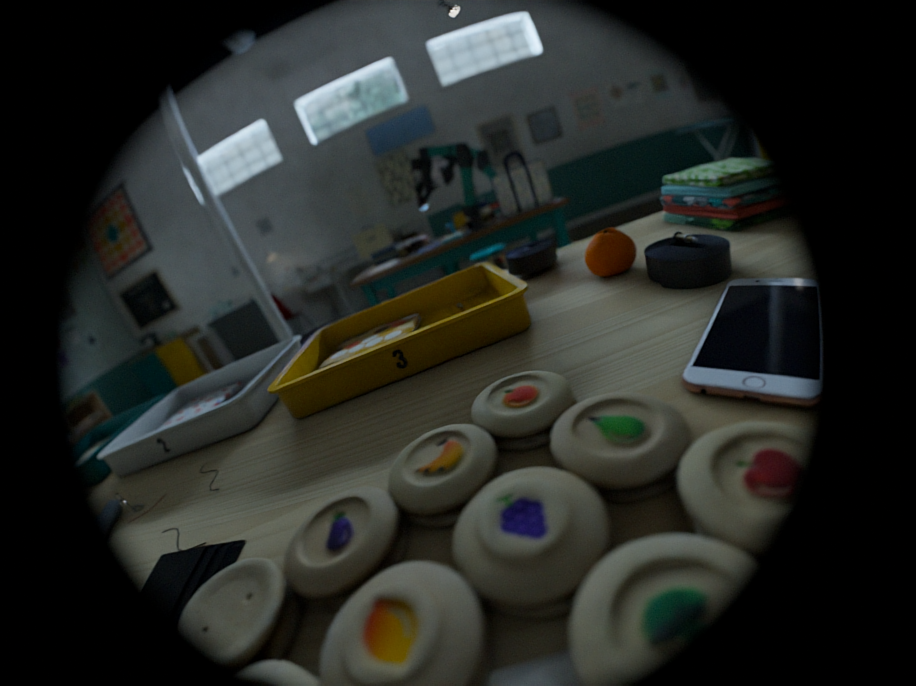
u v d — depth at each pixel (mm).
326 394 344
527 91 4220
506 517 137
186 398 589
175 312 5276
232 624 131
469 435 194
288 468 275
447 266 4552
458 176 4654
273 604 133
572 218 4911
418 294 519
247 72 3954
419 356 336
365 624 115
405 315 530
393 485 184
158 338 5445
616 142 4480
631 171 4646
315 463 267
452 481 167
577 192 4763
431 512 163
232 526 229
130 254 4816
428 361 339
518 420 191
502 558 121
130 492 353
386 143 4420
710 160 4556
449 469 176
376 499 176
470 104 4279
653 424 152
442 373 326
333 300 5308
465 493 162
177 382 5248
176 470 361
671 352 219
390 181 4621
